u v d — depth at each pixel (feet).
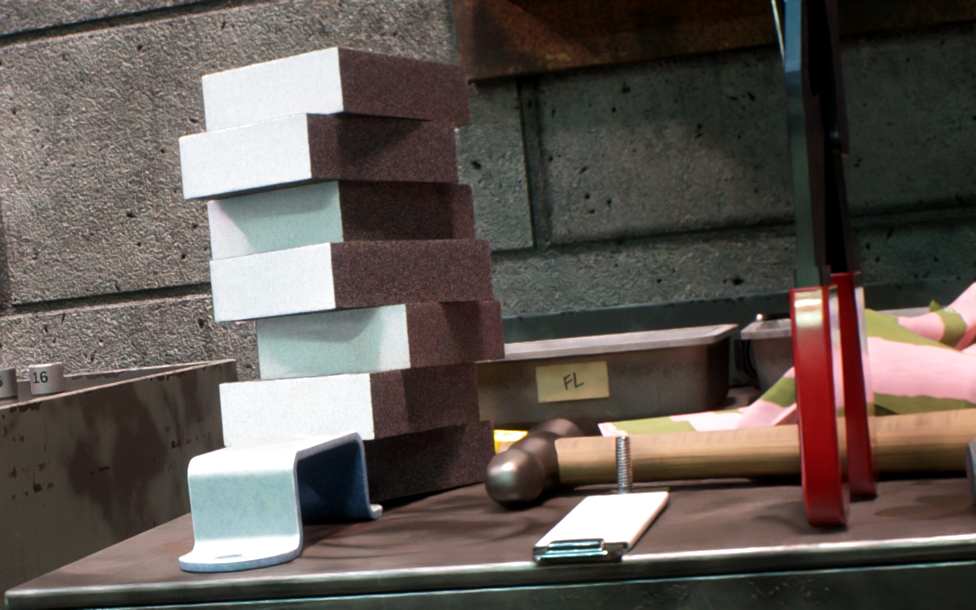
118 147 4.331
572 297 4.030
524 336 4.002
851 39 3.757
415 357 2.422
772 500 2.108
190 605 1.999
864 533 1.800
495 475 2.254
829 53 1.900
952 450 2.103
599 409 3.303
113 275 4.380
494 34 3.945
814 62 1.894
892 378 2.351
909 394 2.320
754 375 3.673
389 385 2.386
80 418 3.305
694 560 1.813
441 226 2.585
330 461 2.318
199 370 3.917
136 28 4.276
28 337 4.474
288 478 2.078
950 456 2.105
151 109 4.291
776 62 3.815
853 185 3.798
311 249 2.374
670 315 3.892
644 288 3.976
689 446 2.263
